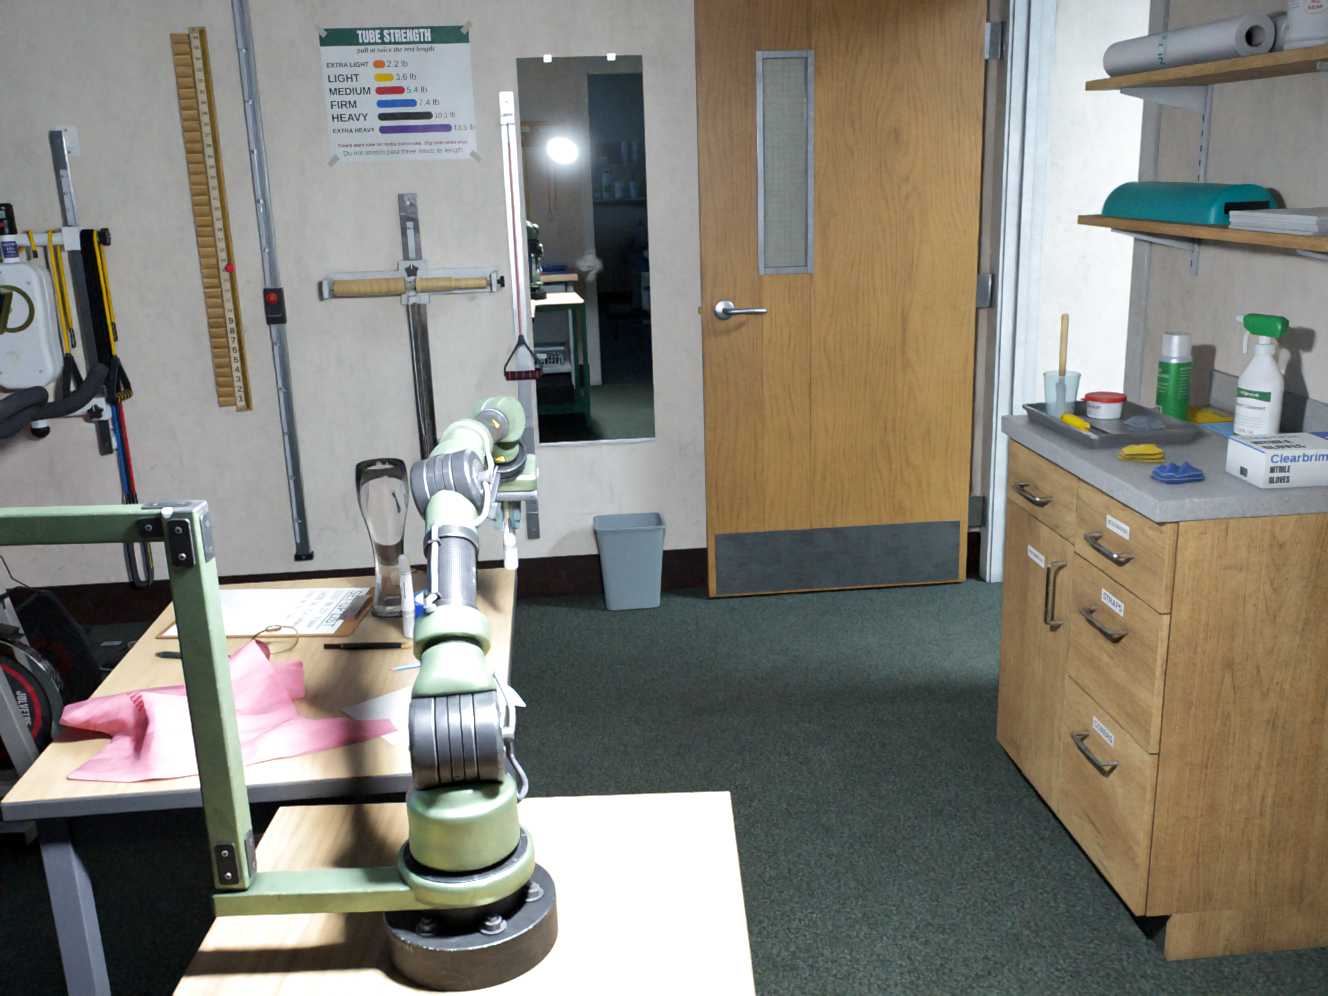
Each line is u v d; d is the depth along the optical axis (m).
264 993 1.145
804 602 4.187
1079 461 2.338
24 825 2.772
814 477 4.152
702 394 4.182
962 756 3.085
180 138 3.809
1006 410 4.155
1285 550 2.085
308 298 3.973
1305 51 1.995
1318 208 2.240
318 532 4.181
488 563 4.262
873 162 3.893
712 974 1.152
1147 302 3.067
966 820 2.790
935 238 3.977
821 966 2.303
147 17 3.710
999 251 4.018
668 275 4.065
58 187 3.813
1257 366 2.294
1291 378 2.484
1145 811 2.197
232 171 3.849
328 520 4.174
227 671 1.116
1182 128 2.853
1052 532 2.542
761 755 3.124
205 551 1.068
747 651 3.786
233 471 4.098
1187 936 2.276
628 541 4.081
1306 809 2.227
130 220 3.858
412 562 4.241
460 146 3.893
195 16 3.722
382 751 1.554
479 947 1.130
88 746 1.594
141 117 3.782
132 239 3.874
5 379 3.786
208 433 4.057
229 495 4.118
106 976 1.594
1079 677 2.447
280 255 3.930
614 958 1.179
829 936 2.391
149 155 3.813
